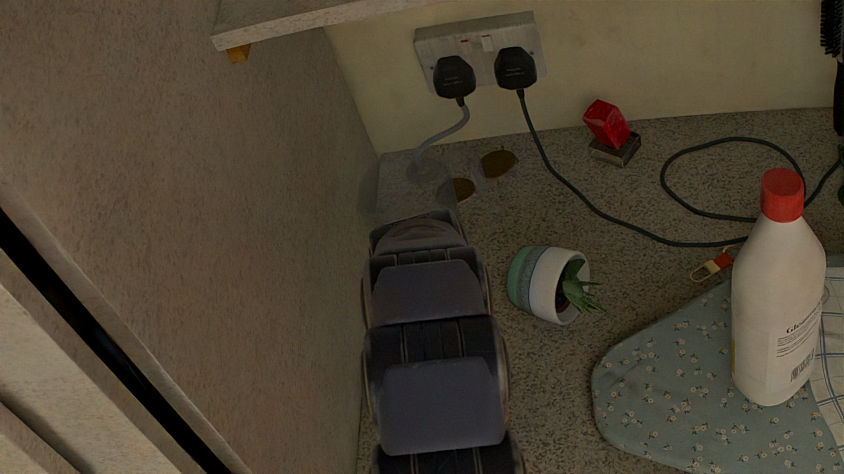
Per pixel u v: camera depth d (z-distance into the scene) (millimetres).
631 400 900
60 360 514
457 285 430
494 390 399
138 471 637
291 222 877
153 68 615
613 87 1093
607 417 899
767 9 948
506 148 1168
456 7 999
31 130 472
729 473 840
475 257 446
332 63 1043
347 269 1042
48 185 490
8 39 446
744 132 1082
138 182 593
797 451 829
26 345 500
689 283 1003
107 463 628
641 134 1122
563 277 995
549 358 1008
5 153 449
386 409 399
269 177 828
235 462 735
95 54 538
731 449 849
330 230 993
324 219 975
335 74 1052
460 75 1031
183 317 650
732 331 805
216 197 714
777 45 995
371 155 1183
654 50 1031
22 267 1457
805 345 785
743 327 773
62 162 504
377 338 412
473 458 390
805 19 951
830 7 869
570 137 1149
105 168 552
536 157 1147
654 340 923
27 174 470
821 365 859
